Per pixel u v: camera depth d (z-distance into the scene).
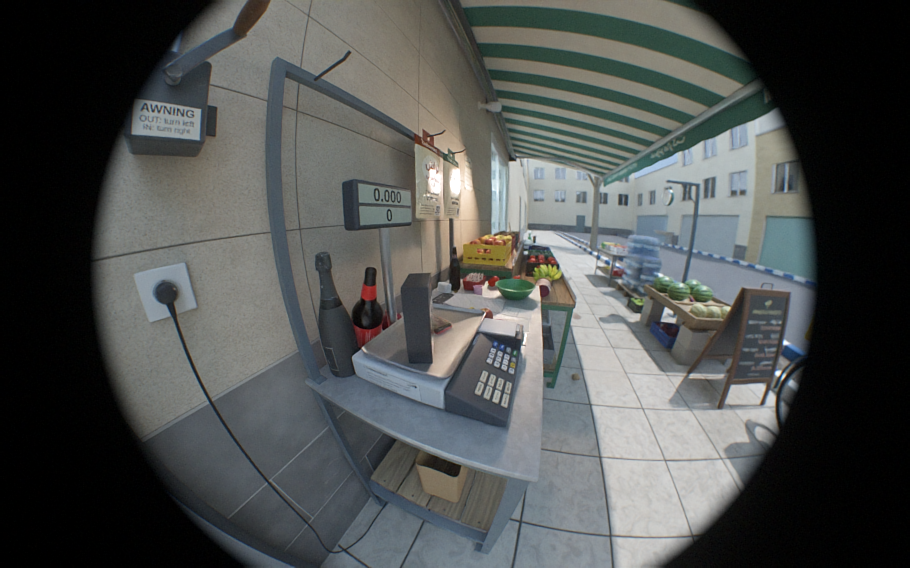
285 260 0.357
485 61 1.389
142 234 0.149
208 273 0.254
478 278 1.088
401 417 0.354
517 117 2.360
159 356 0.169
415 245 0.960
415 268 0.978
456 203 1.073
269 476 0.309
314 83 0.331
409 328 0.378
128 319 0.131
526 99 1.846
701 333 1.175
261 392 0.340
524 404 0.379
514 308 0.858
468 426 0.336
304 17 0.279
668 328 1.778
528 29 0.904
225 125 0.234
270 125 0.278
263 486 0.288
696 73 0.623
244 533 0.188
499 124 2.635
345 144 0.519
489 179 2.380
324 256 0.401
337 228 0.544
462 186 1.499
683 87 0.782
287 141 0.361
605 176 3.330
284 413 0.386
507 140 3.194
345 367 0.443
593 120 1.763
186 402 0.195
